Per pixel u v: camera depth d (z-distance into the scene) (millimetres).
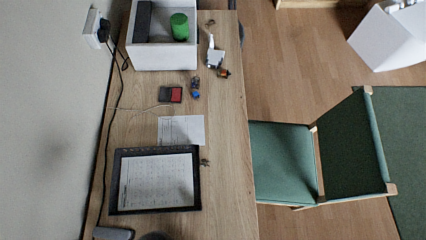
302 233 1570
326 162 1135
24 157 632
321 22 2366
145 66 1173
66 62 834
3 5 571
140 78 1194
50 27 748
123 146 1044
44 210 709
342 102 1084
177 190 963
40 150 695
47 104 729
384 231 1579
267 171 1256
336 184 1040
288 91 2027
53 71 761
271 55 2188
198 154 1025
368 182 872
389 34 1871
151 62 1146
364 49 2122
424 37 1707
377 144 872
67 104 837
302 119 1918
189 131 1074
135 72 1209
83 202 940
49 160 735
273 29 2322
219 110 1122
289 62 2156
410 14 1800
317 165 1761
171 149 1022
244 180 987
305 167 1266
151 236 570
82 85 944
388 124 1899
